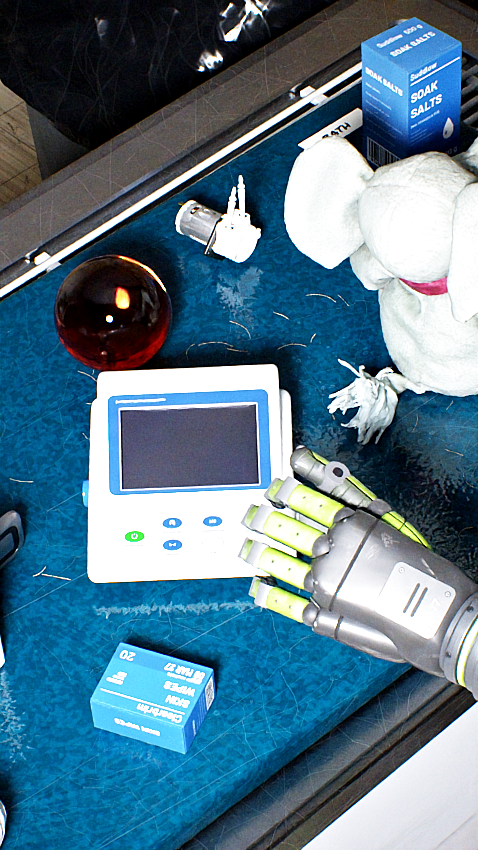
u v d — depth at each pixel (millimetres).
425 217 1590
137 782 1485
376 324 1774
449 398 1714
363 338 1763
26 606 1593
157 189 1968
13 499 1664
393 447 1681
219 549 1585
